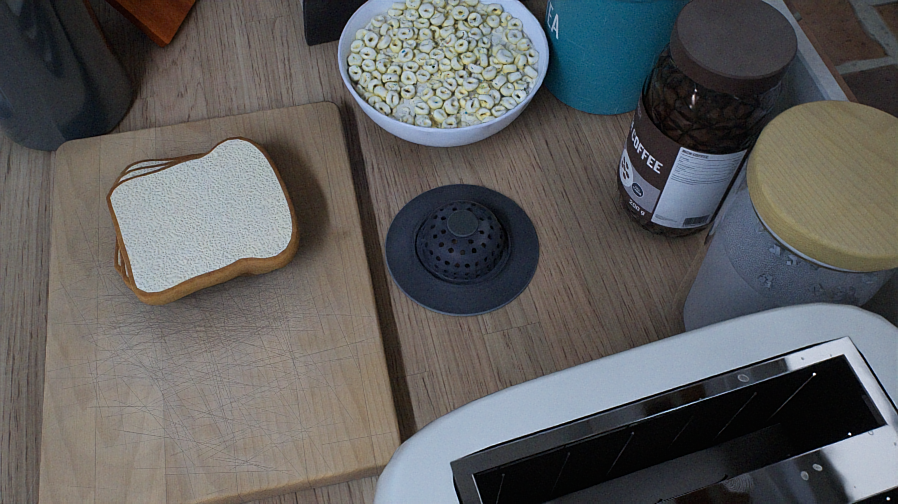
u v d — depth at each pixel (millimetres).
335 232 575
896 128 423
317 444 496
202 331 535
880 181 405
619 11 565
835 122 424
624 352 346
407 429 523
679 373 340
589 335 558
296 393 513
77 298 547
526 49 629
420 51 626
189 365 522
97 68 609
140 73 683
